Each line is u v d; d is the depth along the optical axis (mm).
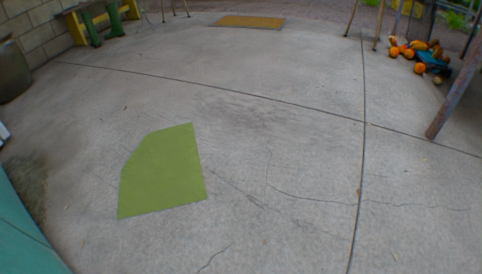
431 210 494
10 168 711
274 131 788
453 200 500
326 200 571
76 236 510
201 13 2281
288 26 1714
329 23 1790
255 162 690
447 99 583
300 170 654
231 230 530
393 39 1261
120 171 689
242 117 857
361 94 934
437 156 633
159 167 693
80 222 544
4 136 799
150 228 539
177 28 1888
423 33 1760
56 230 518
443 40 1643
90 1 1781
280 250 483
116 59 1471
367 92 945
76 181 660
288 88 992
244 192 612
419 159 635
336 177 623
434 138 698
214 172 670
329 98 920
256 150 727
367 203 548
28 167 714
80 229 527
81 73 1374
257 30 1654
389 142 706
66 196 612
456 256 380
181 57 1345
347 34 1499
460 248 392
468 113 794
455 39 1730
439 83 978
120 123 884
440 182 555
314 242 489
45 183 652
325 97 926
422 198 528
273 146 735
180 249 496
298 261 459
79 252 475
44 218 544
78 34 1858
